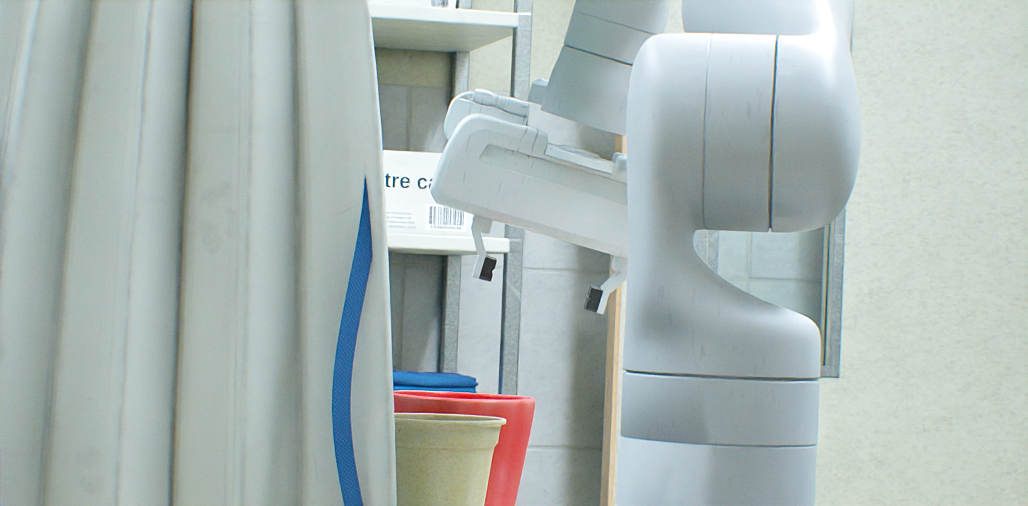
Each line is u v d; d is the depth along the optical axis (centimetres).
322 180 150.0
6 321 144.7
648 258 111.5
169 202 148.6
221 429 148.4
